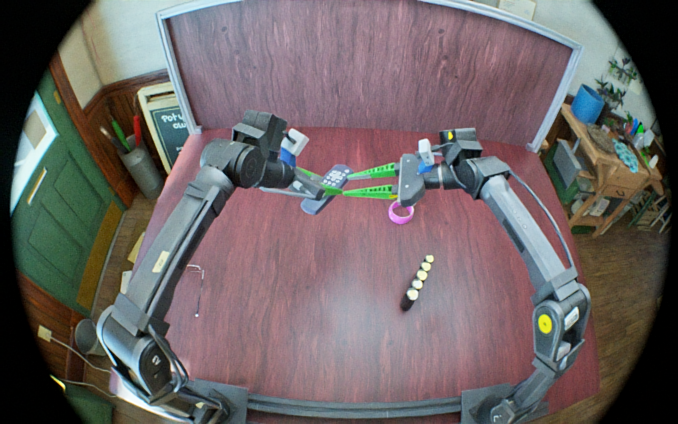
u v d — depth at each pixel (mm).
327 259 826
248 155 371
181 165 1031
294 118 1117
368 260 826
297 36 830
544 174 1050
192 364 635
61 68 924
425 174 562
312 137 1111
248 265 808
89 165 1434
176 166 1029
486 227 893
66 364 1006
